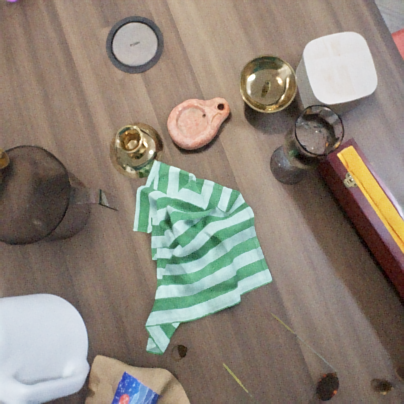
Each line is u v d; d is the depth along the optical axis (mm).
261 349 547
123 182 589
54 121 606
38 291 562
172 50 626
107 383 516
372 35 629
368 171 563
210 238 564
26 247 573
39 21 636
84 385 539
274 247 571
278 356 545
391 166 592
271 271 565
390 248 480
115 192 586
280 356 545
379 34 630
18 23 635
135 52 624
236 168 592
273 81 574
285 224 577
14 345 424
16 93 614
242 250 568
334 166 499
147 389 501
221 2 641
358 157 566
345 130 602
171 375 523
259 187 587
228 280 538
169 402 533
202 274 558
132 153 572
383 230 484
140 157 571
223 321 553
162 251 547
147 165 576
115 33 634
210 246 564
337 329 551
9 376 411
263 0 641
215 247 561
